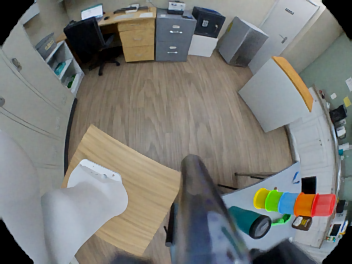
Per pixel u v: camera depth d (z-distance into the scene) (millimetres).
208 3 919
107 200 201
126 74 1346
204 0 870
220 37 1585
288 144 1434
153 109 1240
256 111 1385
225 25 1308
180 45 1262
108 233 240
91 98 1170
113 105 1186
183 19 876
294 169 455
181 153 1138
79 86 1195
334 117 616
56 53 673
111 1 666
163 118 1225
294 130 1287
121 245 232
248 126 1372
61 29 573
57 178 661
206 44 1447
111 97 1213
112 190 240
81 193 144
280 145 1388
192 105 1329
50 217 61
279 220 317
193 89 1409
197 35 1283
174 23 924
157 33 1038
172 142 1159
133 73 1365
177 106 1295
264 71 981
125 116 1168
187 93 1374
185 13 987
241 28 1084
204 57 1690
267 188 397
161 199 312
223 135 1270
